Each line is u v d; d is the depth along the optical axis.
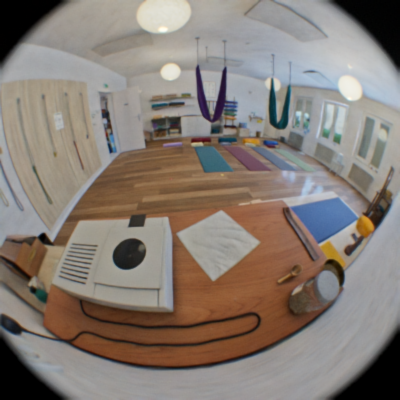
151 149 4.006
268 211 0.538
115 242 0.295
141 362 0.135
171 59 2.637
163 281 0.234
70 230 1.362
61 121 1.242
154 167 2.842
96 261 0.250
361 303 0.070
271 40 1.117
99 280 0.210
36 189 0.923
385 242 0.169
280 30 0.708
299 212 1.368
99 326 0.184
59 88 0.901
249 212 0.536
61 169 1.447
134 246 0.291
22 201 0.676
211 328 0.222
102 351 0.129
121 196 2.001
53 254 0.591
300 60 1.440
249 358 0.148
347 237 0.958
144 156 3.489
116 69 2.444
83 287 0.190
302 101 3.898
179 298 0.285
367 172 1.778
